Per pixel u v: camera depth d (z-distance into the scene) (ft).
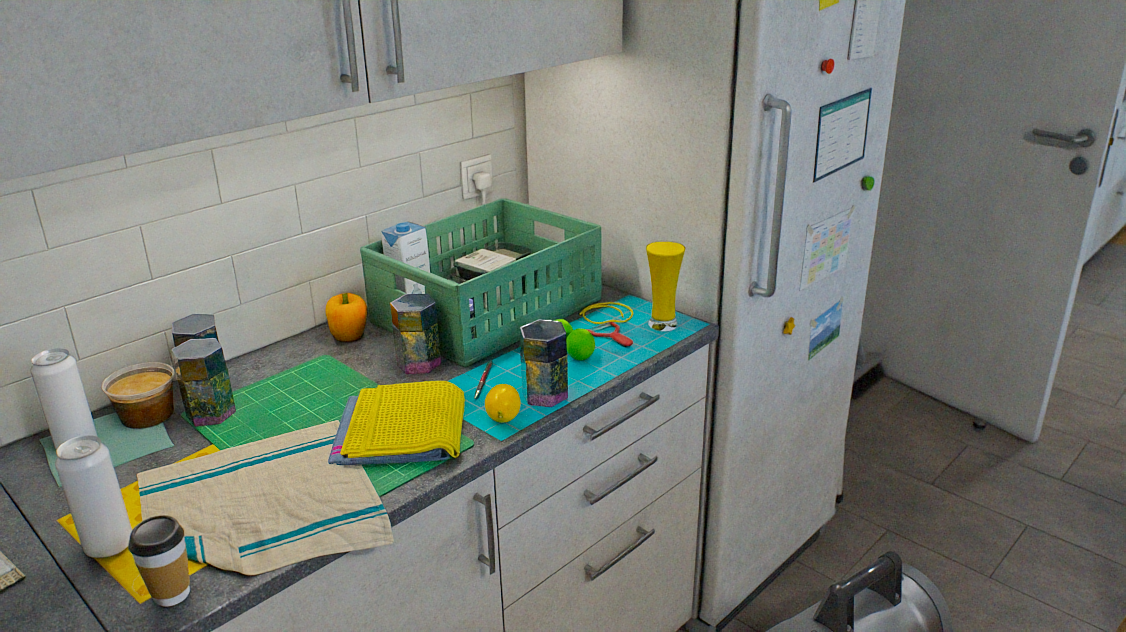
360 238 6.048
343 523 4.093
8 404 4.688
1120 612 7.417
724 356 6.046
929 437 9.891
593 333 5.771
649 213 6.105
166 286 5.146
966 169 9.477
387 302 5.800
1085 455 9.500
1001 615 7.436
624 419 5.321
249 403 5.089
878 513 8.710
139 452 4.660
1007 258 9.361
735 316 5.868
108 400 5.088
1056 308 9.058
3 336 4.573
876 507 8.796
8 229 4.444
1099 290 13.367
